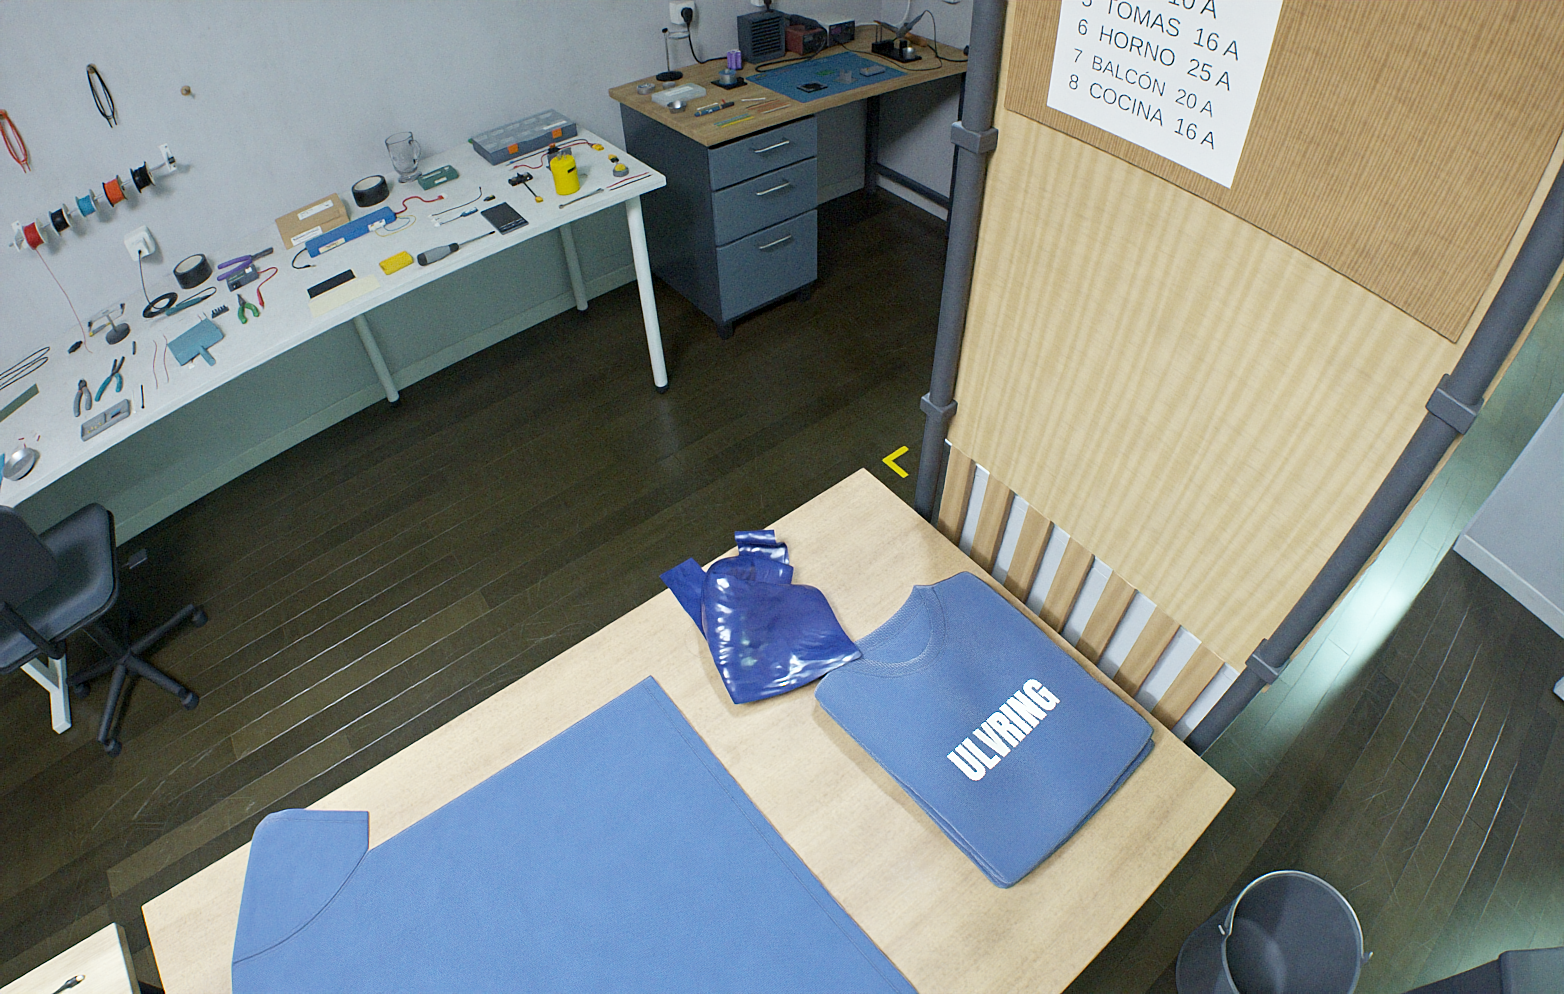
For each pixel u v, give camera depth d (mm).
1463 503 2124
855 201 3348
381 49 1861
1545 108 369
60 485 1836
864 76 2409
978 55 734
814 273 2720
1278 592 779
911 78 2418
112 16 1324
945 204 3065
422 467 2289
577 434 2374
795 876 801
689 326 2735
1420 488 590
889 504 1168
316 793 1577
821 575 1083
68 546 1479
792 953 743
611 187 1926
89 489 1916
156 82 1497
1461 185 449
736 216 2346
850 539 1125
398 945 728
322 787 1589
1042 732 882
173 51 1484
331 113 1875
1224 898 1404
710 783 876
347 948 719
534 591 1981
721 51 2580
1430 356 534
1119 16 614
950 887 792
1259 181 591
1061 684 922
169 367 1492
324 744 1664
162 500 2116
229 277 1702
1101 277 793
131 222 1644
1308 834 1477
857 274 2945
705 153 2162
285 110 1781
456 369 2608
